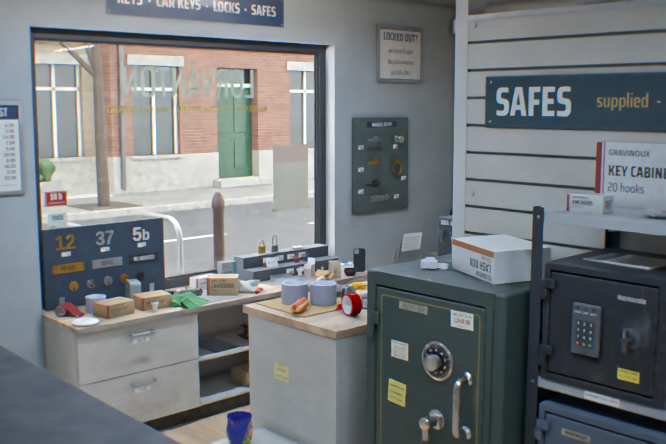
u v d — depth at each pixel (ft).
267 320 10.440
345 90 18.189
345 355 9.660
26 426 1.483
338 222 18.430
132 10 14.504
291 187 17.877
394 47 19.067
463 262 8.810
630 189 7.921
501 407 7.916
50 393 1.659
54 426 1.485
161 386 14.180
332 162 18.220
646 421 7.365
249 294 15.461
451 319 8.264
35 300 13.824
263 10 16.445
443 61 20.323
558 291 7.612
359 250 17.508
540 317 8.200
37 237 13.746
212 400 15.021
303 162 18.039
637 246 8.647
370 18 18.494
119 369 13.592
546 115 9.270
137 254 15.170
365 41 18.458
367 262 19.182
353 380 9.792
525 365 8.102
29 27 13.299
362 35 18.377
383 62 18.870
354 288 10.987
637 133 8.532
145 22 14.720
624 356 7.178
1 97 13.106
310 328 9.822
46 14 13.470
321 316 10.189
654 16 8.276
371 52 18.617
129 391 13.759
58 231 14.094
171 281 15.951
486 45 9.816
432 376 8.488
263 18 16.465
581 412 7.607
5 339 13.530
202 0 15.462
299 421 10.157
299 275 17.036
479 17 9.843
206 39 15.955
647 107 8.391
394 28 18.984
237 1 16.001
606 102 8.720
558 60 9.130
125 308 13.877
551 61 9.196
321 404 9.823
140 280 15.260
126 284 14.786
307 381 9.973
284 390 10.318
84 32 14.247
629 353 7.141
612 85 8.651
